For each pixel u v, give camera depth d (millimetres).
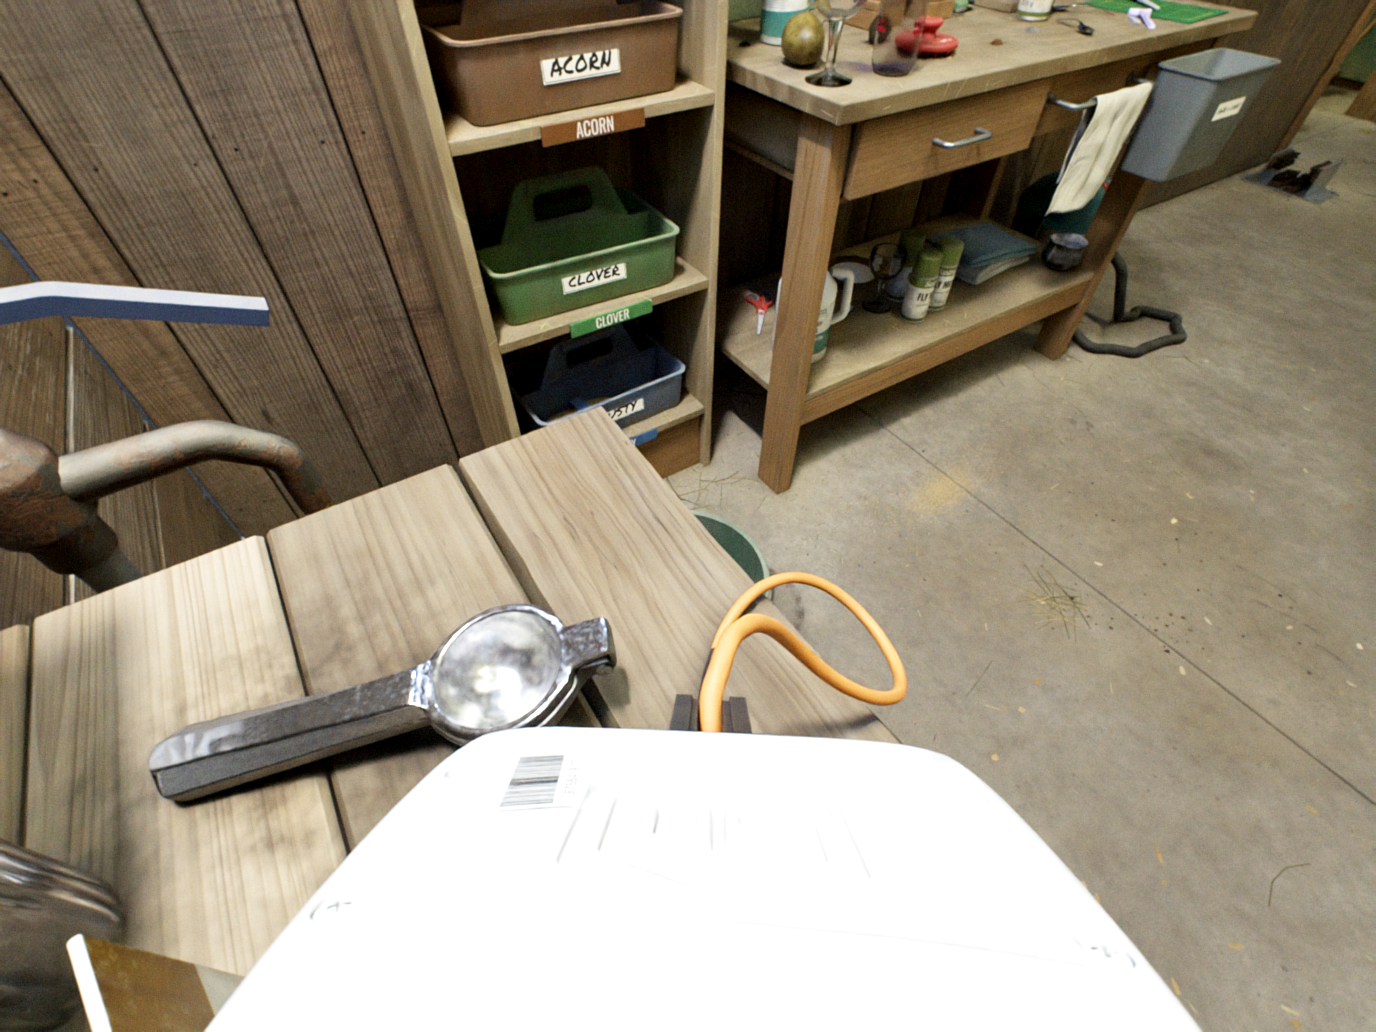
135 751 325
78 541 522
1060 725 1236
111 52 901
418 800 95
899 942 63
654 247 1224
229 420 1302
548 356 1402
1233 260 2493
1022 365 2027
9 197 937
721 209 1616
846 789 100
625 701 343
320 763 324
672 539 419
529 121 967
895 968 60
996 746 1208
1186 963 982
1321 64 2822
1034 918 70
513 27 984
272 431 1363
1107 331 2157
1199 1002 950
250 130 1034
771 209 1700
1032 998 58
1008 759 1192
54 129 919
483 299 1082
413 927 65
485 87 912
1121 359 2049
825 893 71
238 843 296
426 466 1630
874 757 115
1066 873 82
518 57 910
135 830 300
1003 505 1623
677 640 368
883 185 1128
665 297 1288
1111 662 1326
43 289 429
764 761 110
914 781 105
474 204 1279
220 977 185
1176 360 2045
